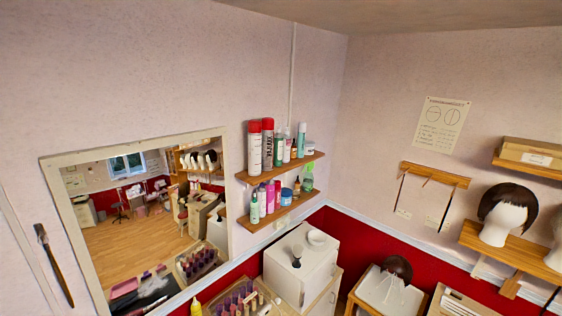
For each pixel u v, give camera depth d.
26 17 0.533
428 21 0.983
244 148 1.144
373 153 1.614
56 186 0.636
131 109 0.741
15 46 0.534
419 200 1.487
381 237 1.738
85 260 0.742
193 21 0.799
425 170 1.385
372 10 0.847
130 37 0.685
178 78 0.818
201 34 0.832
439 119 1.302
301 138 1.308
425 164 1.410
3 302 0.650
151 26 0.715
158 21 0.724
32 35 0.548
